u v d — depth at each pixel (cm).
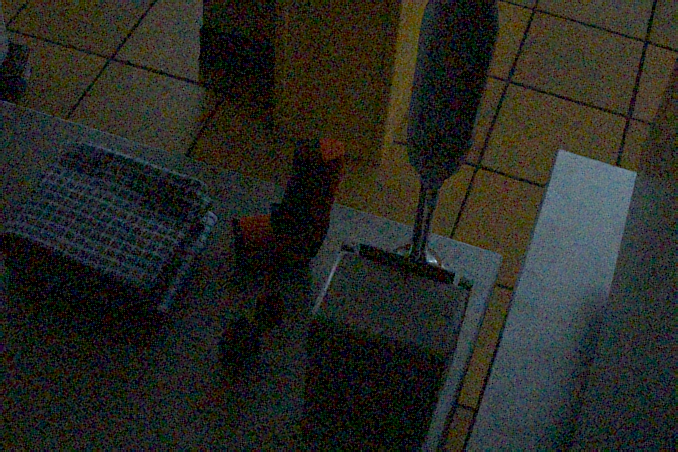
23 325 102.9
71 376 99.7
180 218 104.9
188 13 272.3
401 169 242.5
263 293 107.4
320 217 105.3
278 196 115.6
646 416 57.0
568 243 119.4
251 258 107.6
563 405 106.0
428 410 93.5
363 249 93.8
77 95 250.8
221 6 247.5
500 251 229.3
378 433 98.2
